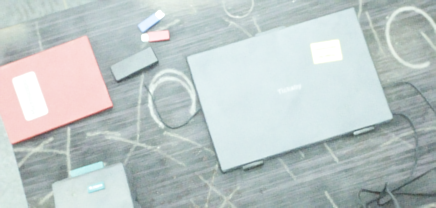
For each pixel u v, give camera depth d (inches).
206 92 60.87
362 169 60.78
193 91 61.87
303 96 60.80
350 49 61.44
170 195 60.47
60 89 61.44
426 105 61.64
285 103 60.71
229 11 63.00
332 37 61.61
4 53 62.44
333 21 61.83
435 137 61.20
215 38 62.61
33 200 60.43
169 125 61.41
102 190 55.06
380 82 61.96
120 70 61.52
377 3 63.08
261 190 60.52
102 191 55.01
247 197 60.43
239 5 63.08
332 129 60.35
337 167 60.81
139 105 61.69
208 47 62.49
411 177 60.51
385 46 62.47
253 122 60.46
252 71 61.15
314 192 60.48
